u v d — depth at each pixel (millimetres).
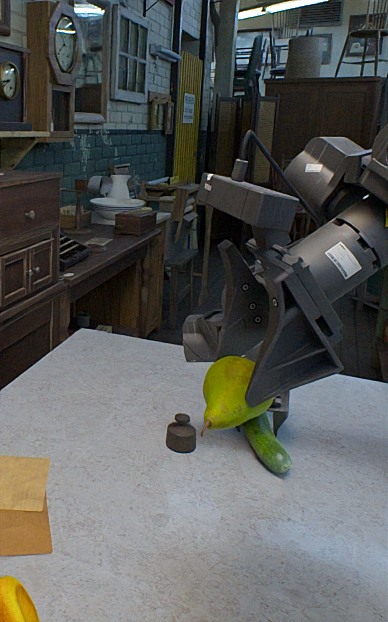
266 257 459
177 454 890
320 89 5742
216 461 873
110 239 2559
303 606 608
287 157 6001
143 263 2825
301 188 520
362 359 3115
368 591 629
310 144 520
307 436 948
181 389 1113
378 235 459
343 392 1109
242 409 475
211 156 6276
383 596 623
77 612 597
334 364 454
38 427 965
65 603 608
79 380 1147
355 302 4157
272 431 962
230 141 5884
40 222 1550
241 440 933
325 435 951
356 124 5663
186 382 1144
